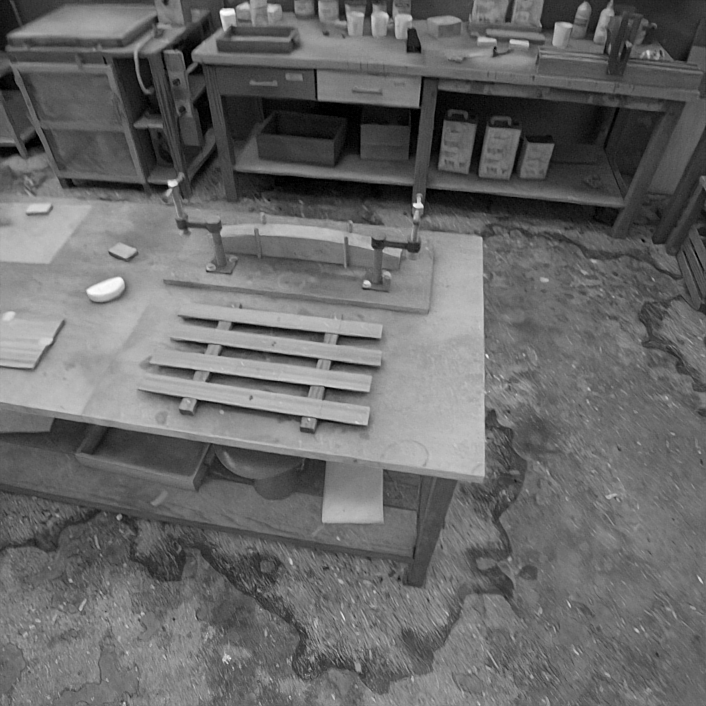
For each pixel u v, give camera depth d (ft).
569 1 8.919
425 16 9.510
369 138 9.586
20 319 4.159
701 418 6.761
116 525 5.733
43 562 5.429
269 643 4.945
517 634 5.004
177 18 9.007
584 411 6.839
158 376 3.706
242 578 5.365
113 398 3.669
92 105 9.873
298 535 4.884
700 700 4.569
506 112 10.565
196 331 4.012
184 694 4.632
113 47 8.390
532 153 9.168
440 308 4.322
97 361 3.904
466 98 10.498
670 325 7.926
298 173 9.573
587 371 7.311
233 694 4.642
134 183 10.652
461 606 5.184
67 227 5.099
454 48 8.326
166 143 9.926
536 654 4.878
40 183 10.747
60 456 5.426
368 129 9.514
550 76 7.542
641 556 5.518
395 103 8.264
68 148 11.284
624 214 9.020
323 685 4.704
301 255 4.615
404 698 4.634
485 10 8.668
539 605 5.188
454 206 10.055
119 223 5.144
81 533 5.660
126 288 4.472
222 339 3.956
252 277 4.482
